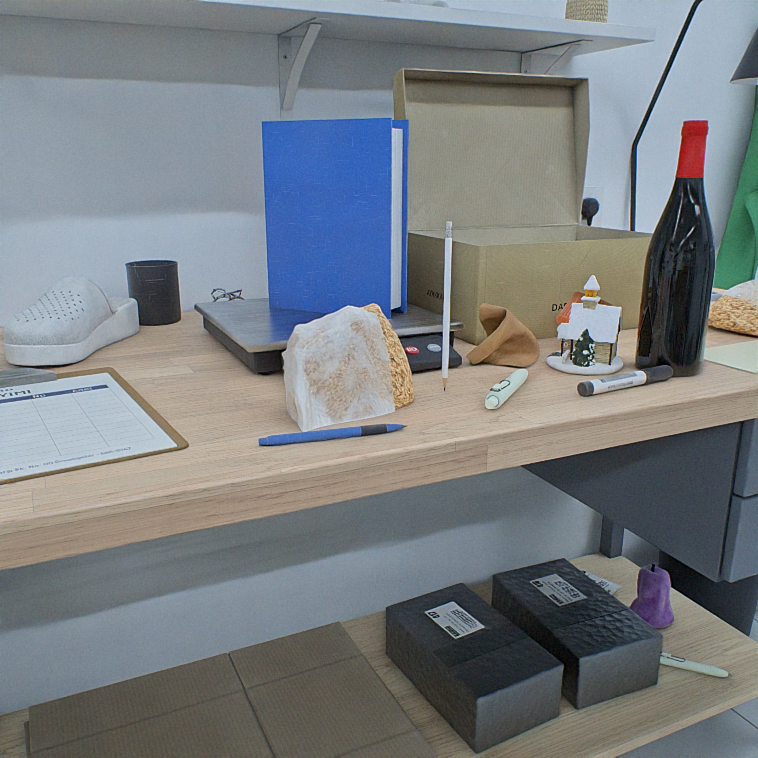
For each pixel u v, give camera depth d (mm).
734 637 1552
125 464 645
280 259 1071
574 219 1360
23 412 765
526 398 825
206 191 1277
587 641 1359
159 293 1180
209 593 1478
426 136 1232
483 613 1444
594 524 1897
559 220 1348
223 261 1321
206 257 1306
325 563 1578
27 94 1129
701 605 1783
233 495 617
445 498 1670
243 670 1411
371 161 970
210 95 1240
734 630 1575
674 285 873
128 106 1192
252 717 1292
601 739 1278
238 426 738
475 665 1295
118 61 1170
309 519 1533
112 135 1193
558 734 1289
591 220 1562
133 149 1211
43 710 1308
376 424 715
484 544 1755
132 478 617
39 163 1159
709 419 845
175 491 595
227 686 1369
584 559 1857
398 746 1228
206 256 1306
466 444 707
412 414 773
